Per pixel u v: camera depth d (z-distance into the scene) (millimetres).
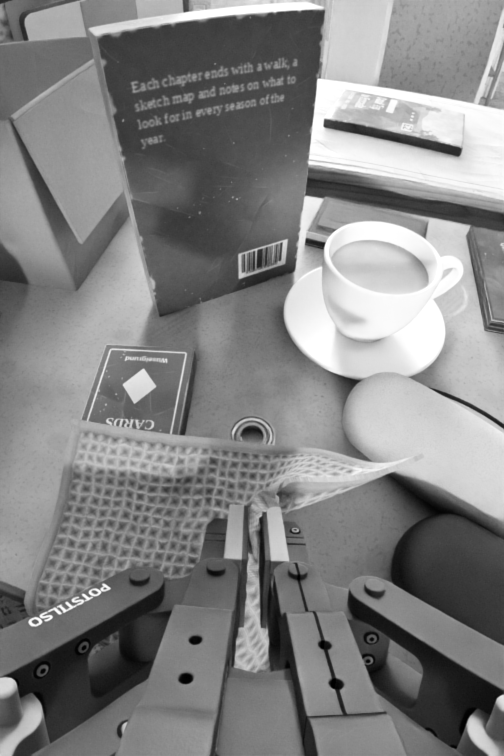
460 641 77
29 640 72
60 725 73
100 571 223
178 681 61
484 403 290
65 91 271
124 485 241
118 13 685
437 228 412
